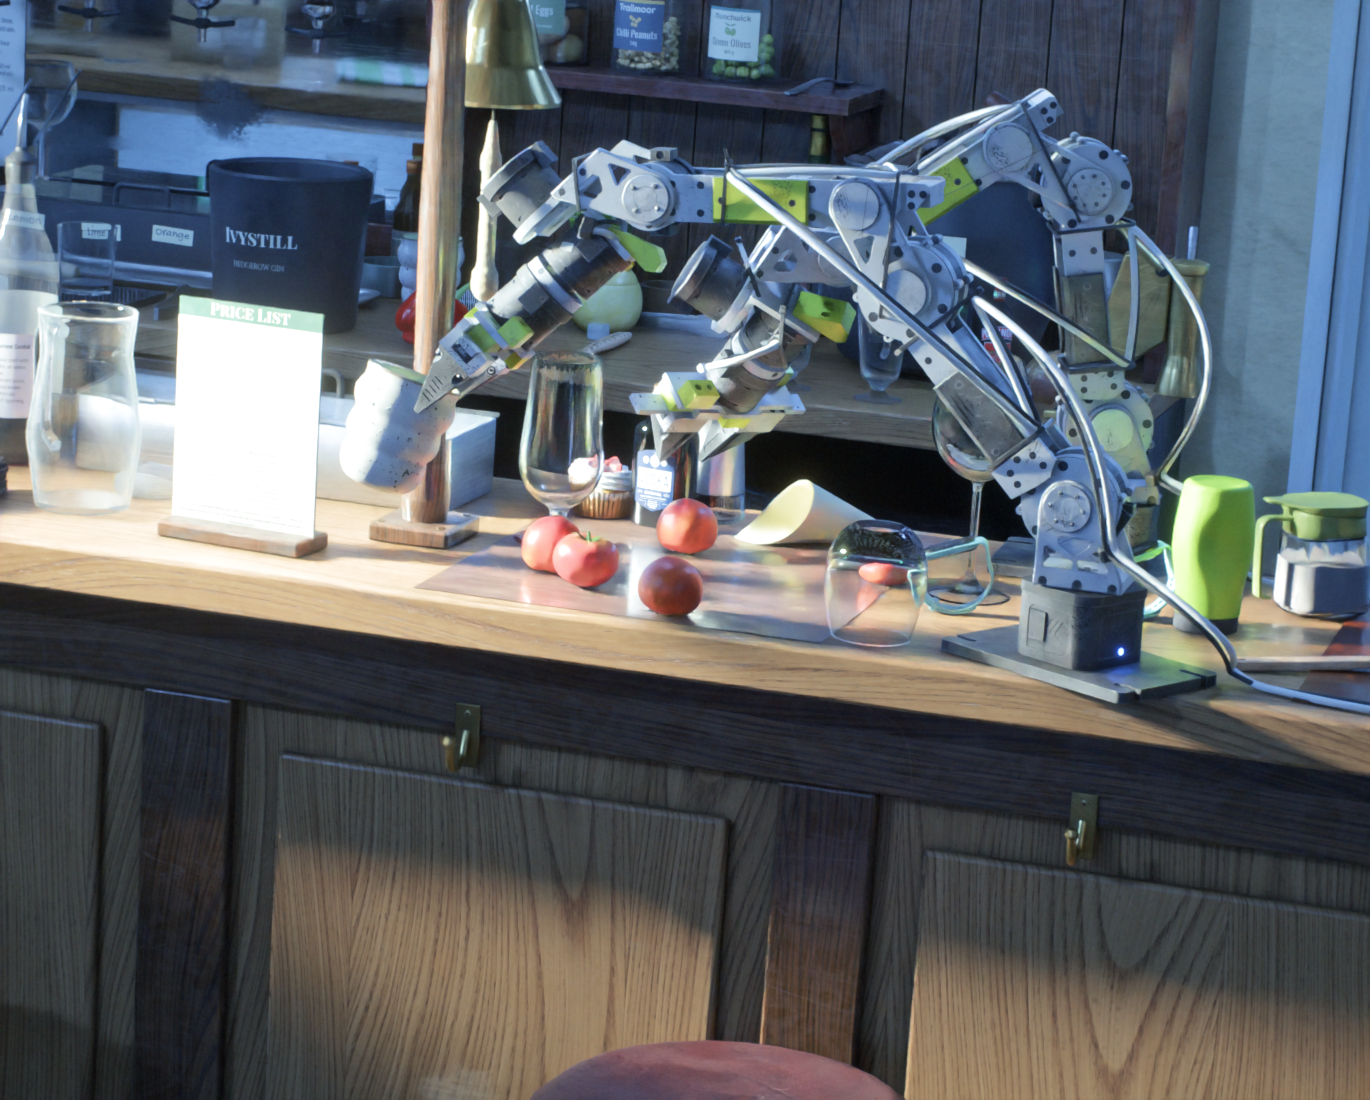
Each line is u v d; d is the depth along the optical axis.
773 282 3.657
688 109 5.471
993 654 3.362
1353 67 5.447
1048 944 3.462
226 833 3.677
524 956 3.614
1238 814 3.382
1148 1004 3.445
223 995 3.718
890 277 3.314
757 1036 3.576
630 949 3.582
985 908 3.473
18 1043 3.793
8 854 3.755
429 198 3.622
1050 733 3.418
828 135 5.334
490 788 3.592
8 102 5.780
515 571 3.591
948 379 3.323
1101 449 3.219
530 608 3.461
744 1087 3.206
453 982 3.641
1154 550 3.554
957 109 5.358
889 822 3.497
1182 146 5.110
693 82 5.282
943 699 3.356
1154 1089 3.459
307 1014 3.693
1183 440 3.654
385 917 3.649
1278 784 3.366
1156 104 5.275
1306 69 5.222
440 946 3.638
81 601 3.673
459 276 5.349
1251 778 3.372
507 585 3.535
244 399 3.609
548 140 5.540
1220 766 3.379
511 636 3.463
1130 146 5.297
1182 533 3.516
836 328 3.639
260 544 3.597
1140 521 3.688
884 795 3.494
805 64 5.408
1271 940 3.401
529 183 3.403
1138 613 3.354
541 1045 3.627
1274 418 5.327
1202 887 3.423
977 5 5.321
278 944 3.688
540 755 3.585
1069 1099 3.484
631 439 5.154
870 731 3.467
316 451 3.589
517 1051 3.636
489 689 3.567
